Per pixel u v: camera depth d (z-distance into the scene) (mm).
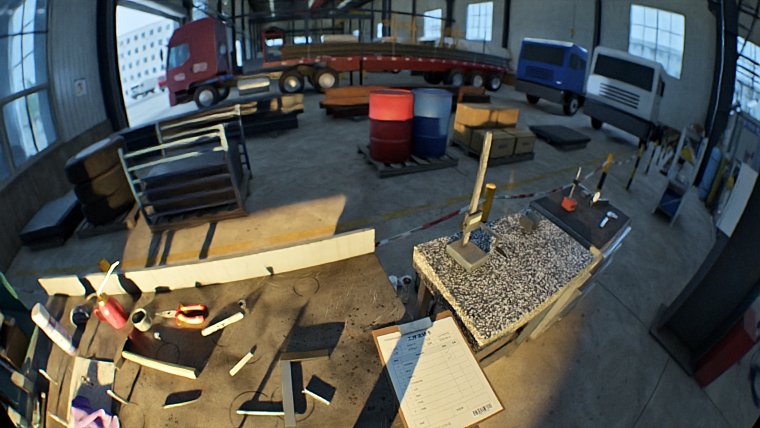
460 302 631
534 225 886
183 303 570
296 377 452
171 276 584
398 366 494
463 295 652
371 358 515
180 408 294
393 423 370
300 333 562
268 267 715
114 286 491
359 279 742
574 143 4481
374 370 487
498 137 3428
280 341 533
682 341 723
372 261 811
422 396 424
